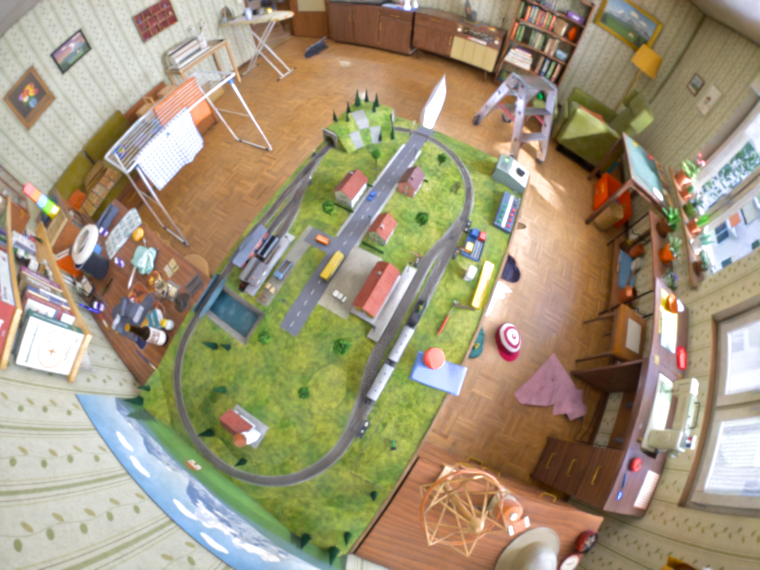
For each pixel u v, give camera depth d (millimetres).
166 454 621
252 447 752
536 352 1662
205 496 566
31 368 353
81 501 221
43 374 391
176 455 656
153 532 311
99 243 1123
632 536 556
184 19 1732
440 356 828
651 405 805
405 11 2316
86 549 134
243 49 2798
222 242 1954
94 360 717
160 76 2022
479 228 1067
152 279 1029
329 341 914
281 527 634
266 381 864
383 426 817
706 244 889
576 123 1910
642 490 647
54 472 211
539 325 1727
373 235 1003
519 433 1478
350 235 1051
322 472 760
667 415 772
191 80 1458
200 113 1733
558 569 540
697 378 725
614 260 1756
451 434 1499
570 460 1090
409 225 1068
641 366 983
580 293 1807
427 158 1198
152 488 439
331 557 557
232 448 753
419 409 836
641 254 1683
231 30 2399
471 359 1660
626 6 959
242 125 2456
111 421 534
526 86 1594
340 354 843
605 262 1906
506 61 2419
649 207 1680
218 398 816
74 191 1617
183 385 845
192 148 1489
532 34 1928
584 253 1931
